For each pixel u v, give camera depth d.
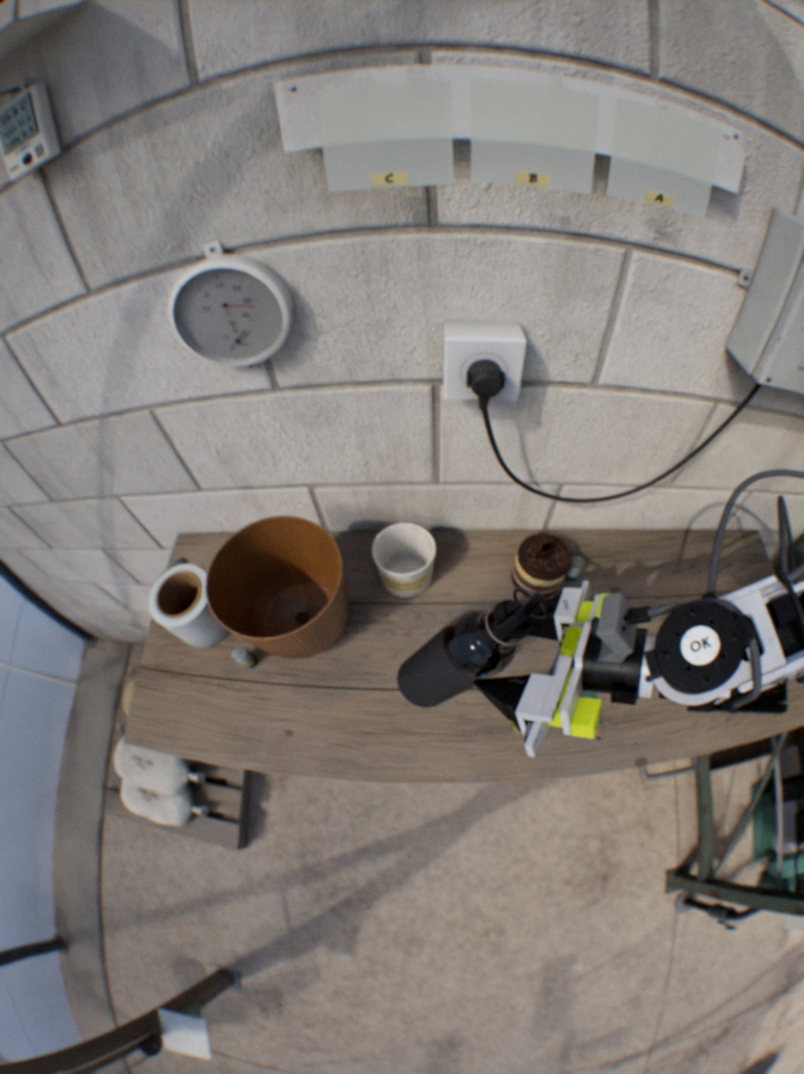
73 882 0.937
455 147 0.256
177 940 0.879
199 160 0.248
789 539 0.432
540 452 0.596
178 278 0.361
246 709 0.598
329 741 0.570
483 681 0.382
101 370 0.455
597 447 0.579
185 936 0.896
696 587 0.668
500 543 0.743
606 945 0.848
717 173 0.205
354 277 0.379
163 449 0.597
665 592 0.668
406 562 0.728
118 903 0.932
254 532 0.602
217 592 0.563
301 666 0.637
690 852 1.001
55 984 0.519
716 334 0.389
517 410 0.532
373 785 1.268
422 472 0.645
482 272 0.370
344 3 0.117
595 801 1.176
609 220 0.300
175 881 1.030
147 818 1.092
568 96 0.181
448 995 0.795
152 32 0.098
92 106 0.153
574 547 0.730
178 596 0.653
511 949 0.893
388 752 0.558
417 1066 0.574
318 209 0.311
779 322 0.289
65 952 0.695
